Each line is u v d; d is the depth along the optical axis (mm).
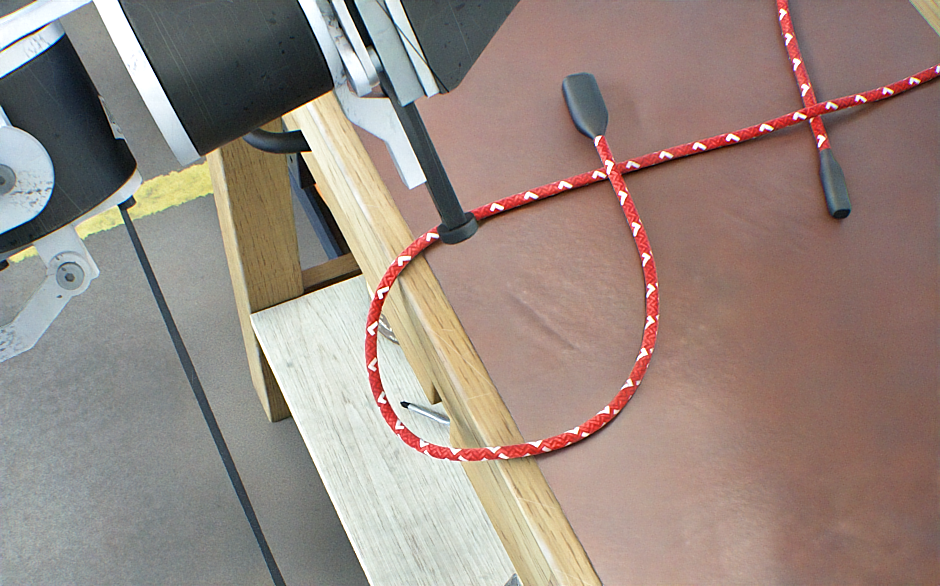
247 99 394
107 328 1600
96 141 396
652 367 556
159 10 381
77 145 390
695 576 513
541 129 616
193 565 1455
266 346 1323
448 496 1244
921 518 522
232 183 1171
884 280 575
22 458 1520
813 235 586
